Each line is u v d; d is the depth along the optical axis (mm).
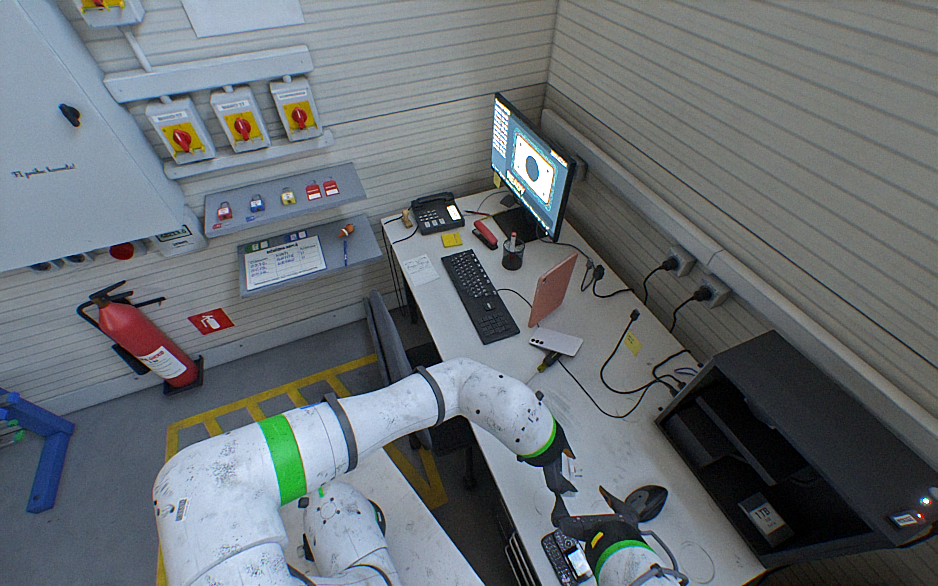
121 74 1112
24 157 1012
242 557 432
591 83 1429
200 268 1675
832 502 872
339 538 771
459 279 1463
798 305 988
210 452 497
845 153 807
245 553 436
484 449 1081
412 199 1844
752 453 891
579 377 1217
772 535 919
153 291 1667
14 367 1669
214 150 1305
